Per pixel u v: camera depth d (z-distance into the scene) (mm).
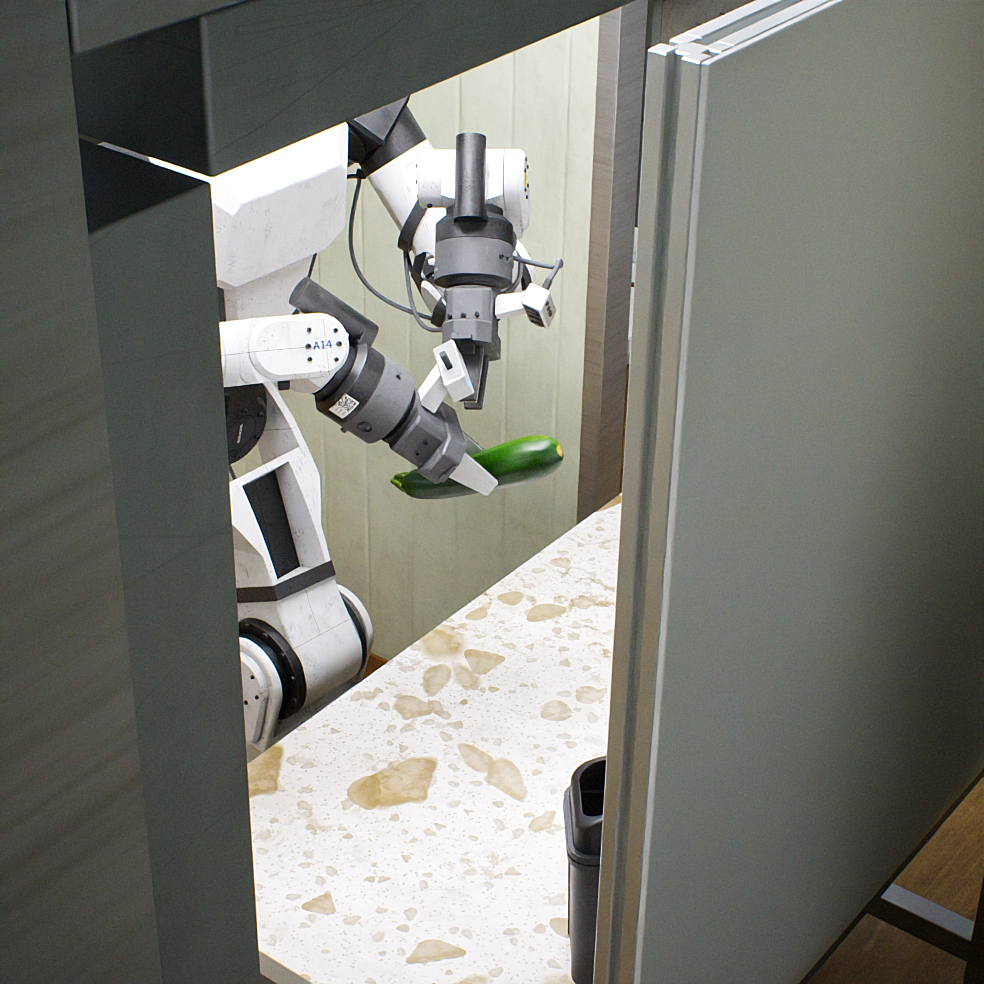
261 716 2529
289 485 2526
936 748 2043
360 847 2060
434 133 2875
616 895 1566
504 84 2756
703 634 1459
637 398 1331
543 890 2008
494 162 2161
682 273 1264
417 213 2402
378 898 1994
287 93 253
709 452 1364
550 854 2055
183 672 275
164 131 249
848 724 1792
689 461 1343
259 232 2228
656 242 1268
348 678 2594
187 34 239
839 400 1523
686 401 1310
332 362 1985
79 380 236
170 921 292
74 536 245
